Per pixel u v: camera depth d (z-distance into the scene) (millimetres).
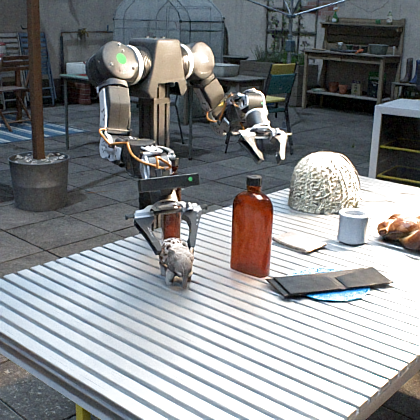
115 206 4487
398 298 1276
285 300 1257
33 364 1037
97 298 1242
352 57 8833
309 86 9802
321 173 1806
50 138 6822
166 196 1350
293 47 7509
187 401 917
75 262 1418
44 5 8982
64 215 4260
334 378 985
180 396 929
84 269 1381
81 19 9483
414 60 8782
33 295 1262
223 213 1798
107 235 3901
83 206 4468
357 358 1046
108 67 1573
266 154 6306
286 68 5935
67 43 9400
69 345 1063
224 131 1930
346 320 1186
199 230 1651
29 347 1051
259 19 10478
